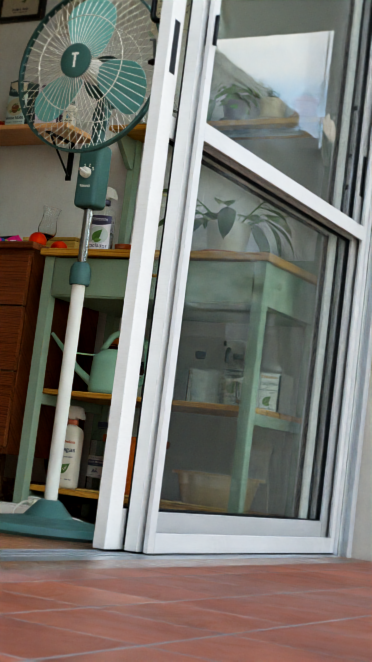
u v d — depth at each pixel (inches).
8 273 145.65
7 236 156.29
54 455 112.73
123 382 98.63
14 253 146.70
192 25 103.83
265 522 119.58
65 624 53.78
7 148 170.90
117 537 98.65
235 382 110.90
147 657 47.37
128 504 99.48
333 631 63.41
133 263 100.02
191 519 106.26
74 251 141.18
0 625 51.09
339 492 134.02
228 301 108.90
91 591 68.34
